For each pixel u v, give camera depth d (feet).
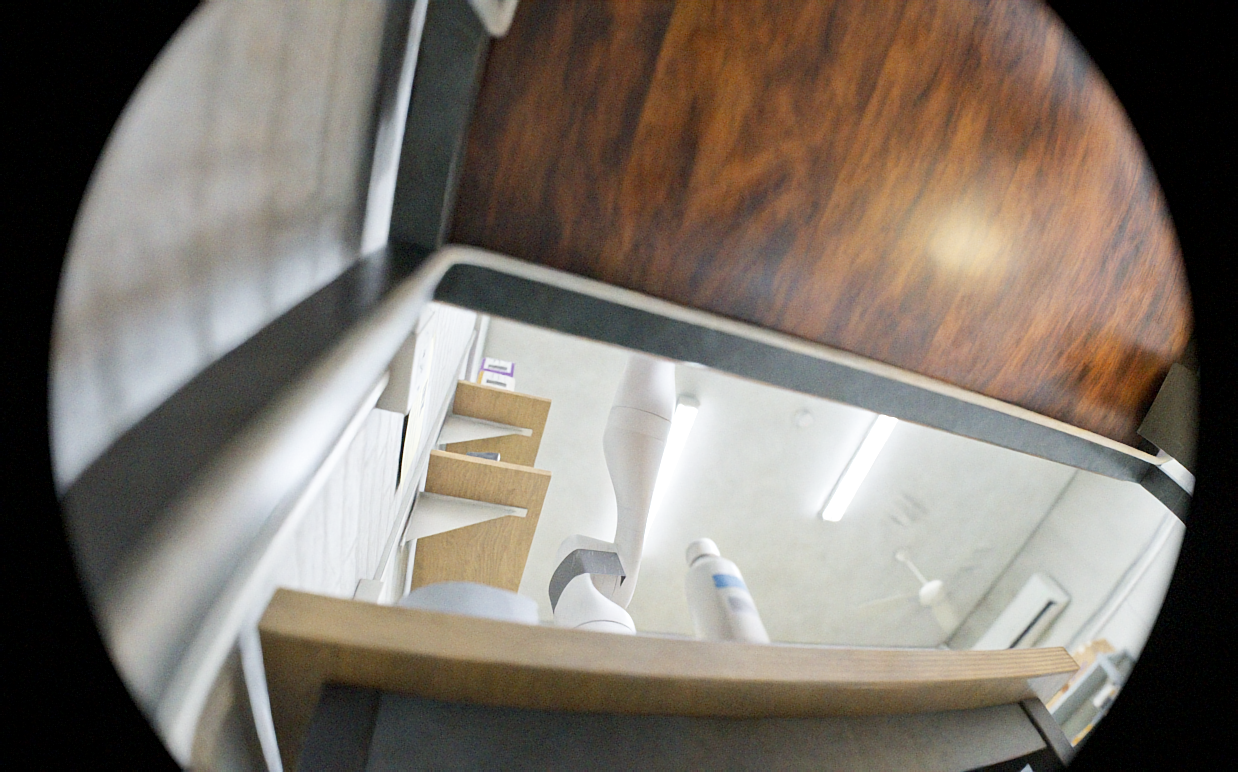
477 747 0.815
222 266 0.546
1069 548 11.547
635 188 1.088
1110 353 1.486
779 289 1.238
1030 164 1.165
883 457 10.557
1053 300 1.360
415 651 0.812
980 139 1.124
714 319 1.049
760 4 0.949
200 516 0.230
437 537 3.362
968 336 1.375
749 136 1.068
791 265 1.214
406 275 0.806
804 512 10.958
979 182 1.173
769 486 10.481
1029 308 1.361
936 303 1.313
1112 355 1.491
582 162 1.051
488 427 4.146
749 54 0.991
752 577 11.686
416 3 0.948
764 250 1.189
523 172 1.044
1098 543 10.825
